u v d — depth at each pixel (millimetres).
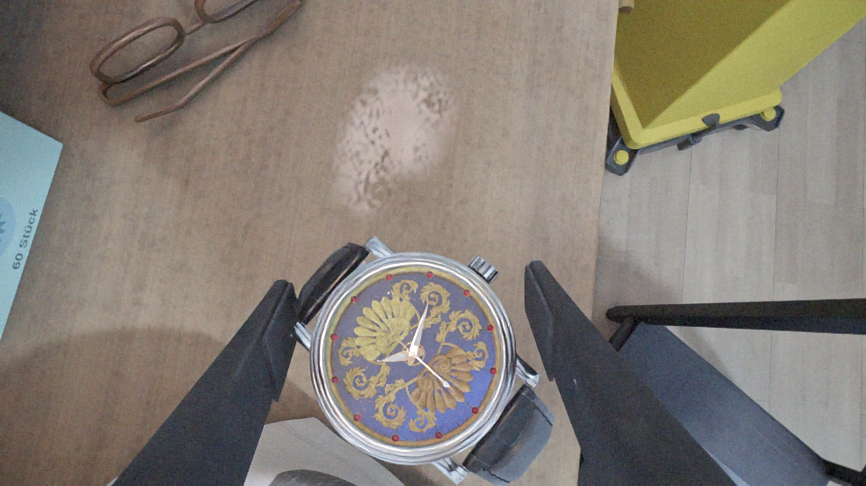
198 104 326
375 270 116
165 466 76
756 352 1107
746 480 921
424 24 343
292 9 316
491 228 328
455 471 111
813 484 928
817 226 1154
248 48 328
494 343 115
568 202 333
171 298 309
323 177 325
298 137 328
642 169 1145
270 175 323
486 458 115
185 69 318
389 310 117
